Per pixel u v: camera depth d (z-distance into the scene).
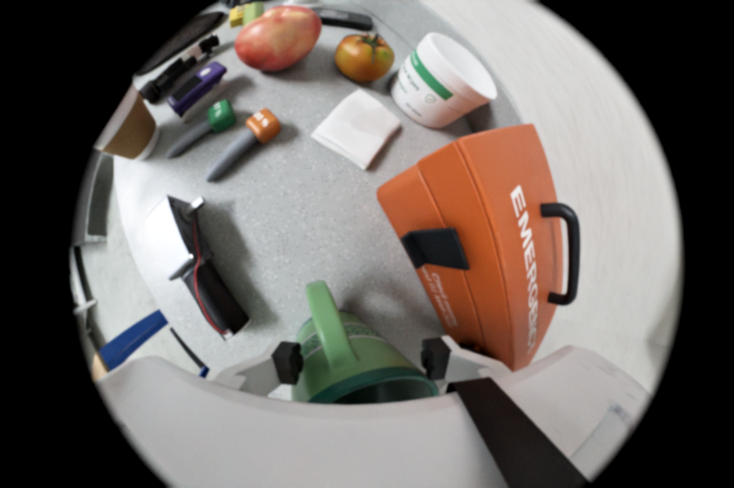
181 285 0.104
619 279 0.121
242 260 0.131
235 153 0.104
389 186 0.143
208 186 0.108
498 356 0.147
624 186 0.068
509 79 0.124
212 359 0.119
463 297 0.147
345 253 0.169
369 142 0.151
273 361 0.067
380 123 0.153
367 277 0.180
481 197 0.080
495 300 0.113
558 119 0.112
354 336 0.108
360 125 0.145
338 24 0.107
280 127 0.119
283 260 0.146
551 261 0.143
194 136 0.081
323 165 0.150
